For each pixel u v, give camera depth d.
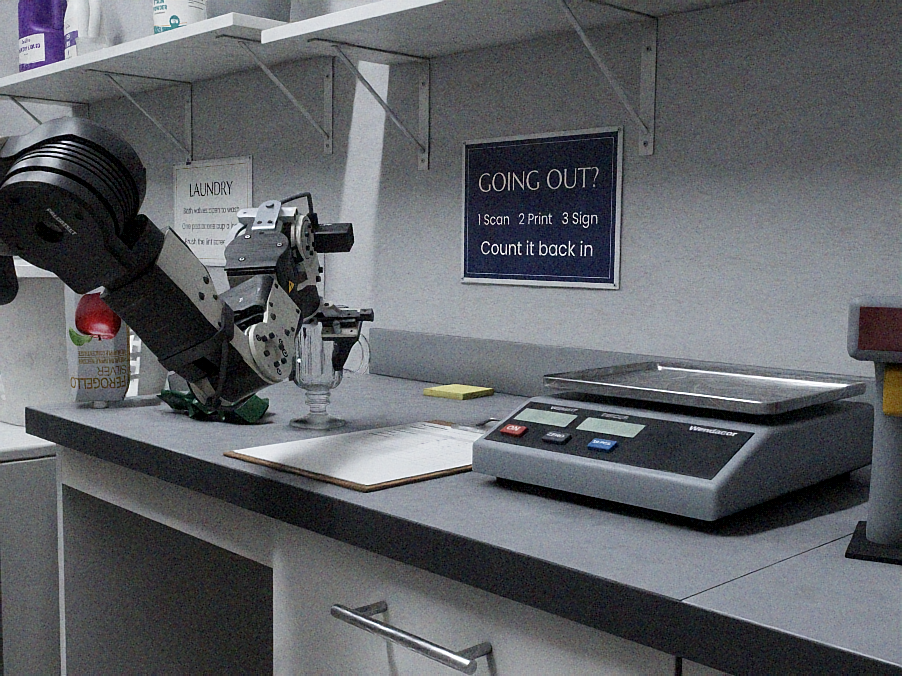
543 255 1.553
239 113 2.130
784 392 1.004
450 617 0.859
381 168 1.817
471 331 1.678
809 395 0.931
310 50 1.655
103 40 2.297
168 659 1.590
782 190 1.275
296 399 1.521
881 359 0.737
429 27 1.471
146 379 1.692
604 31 1.455
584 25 1.446
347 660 0.964
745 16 1.298
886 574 0.728
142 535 1.545
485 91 1.626
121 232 0.852
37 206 0.807
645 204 1.421
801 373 1.248
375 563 0.926
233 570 1.658
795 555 0.772
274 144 2.046
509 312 1.615
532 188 1.561
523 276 1.584
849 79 1.207
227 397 0.970
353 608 0.953
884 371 0.747
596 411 0.978
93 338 1.389
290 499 0.979
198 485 1.101
